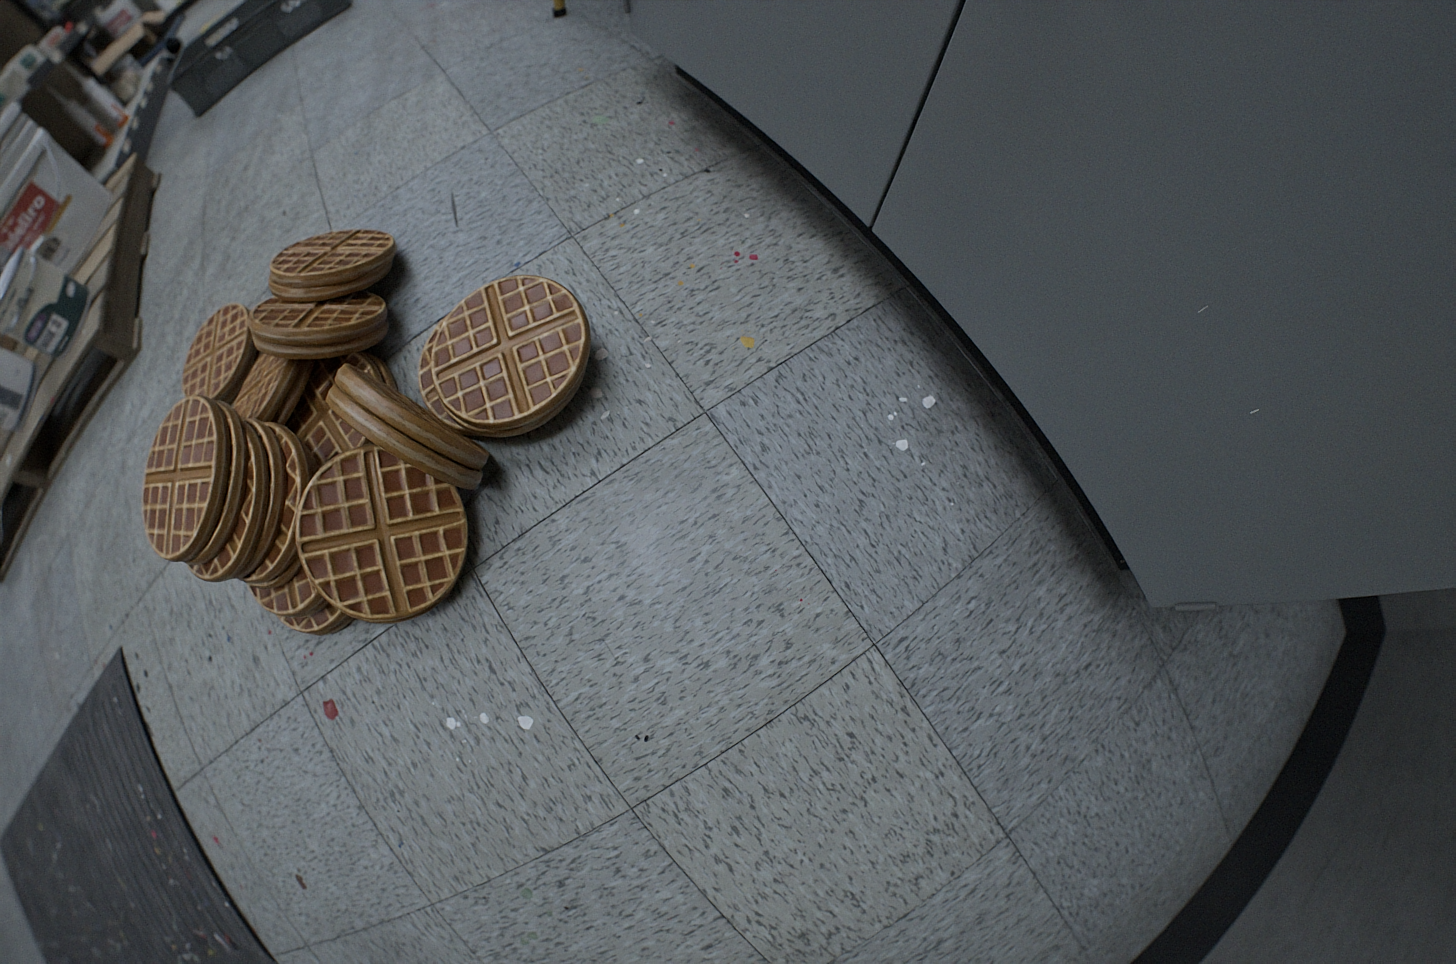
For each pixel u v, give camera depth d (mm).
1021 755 444
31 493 485
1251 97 107
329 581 381
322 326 429
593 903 410
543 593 487
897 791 440
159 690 436
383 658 467
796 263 574
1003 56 220
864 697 464
